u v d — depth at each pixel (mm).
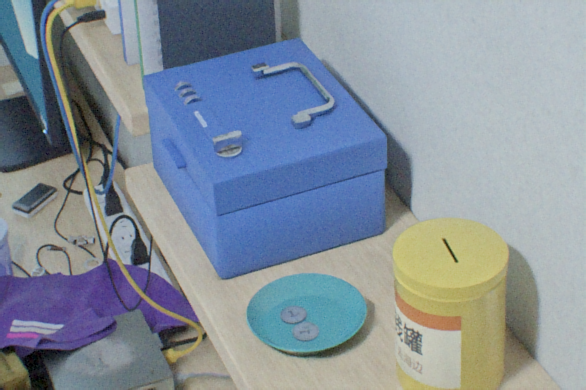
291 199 1261
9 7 2401
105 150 2260
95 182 2411
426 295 1081
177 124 1307
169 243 1324
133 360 1945
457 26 1176
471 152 1201
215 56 1467
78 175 2431
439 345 1096
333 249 1303
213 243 1266
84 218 2325
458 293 1072
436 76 1234
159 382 1916
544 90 1062
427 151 1286
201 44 1456
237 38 1468
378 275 1267
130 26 1517
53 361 1953
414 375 1122
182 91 1351
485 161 1180
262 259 1276
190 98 1338
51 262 2232
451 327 1087
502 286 1098
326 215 1283
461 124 1208
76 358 1955
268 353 1189
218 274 1273
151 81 1374
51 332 2087
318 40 1488
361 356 1180
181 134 1293
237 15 1457
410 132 1313
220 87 1358
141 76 1486
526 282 1156
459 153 1224
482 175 1190
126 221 2255
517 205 1142
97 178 2420
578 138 1030
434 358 1103
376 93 1370
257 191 1244
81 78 2746
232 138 1257
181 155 1307
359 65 1395
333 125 1291
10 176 2440
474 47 1155
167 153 1357
